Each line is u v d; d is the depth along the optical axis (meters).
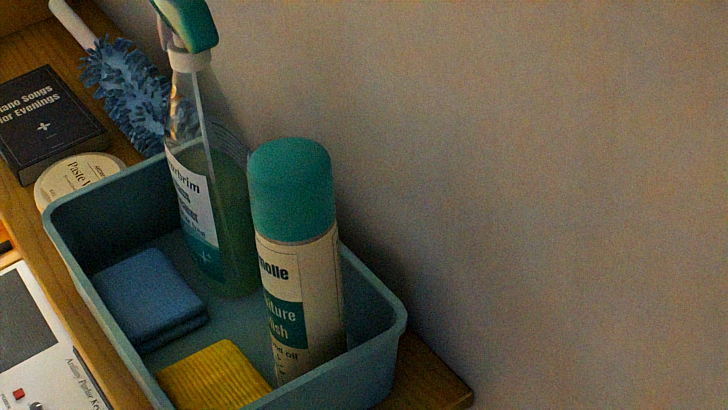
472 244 0.760
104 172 1.030
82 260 0.968
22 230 1.029
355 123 0.844
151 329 0.888
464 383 0.864
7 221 1.041
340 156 0.894
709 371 0.579
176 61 0.810
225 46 1.022
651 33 0.514
